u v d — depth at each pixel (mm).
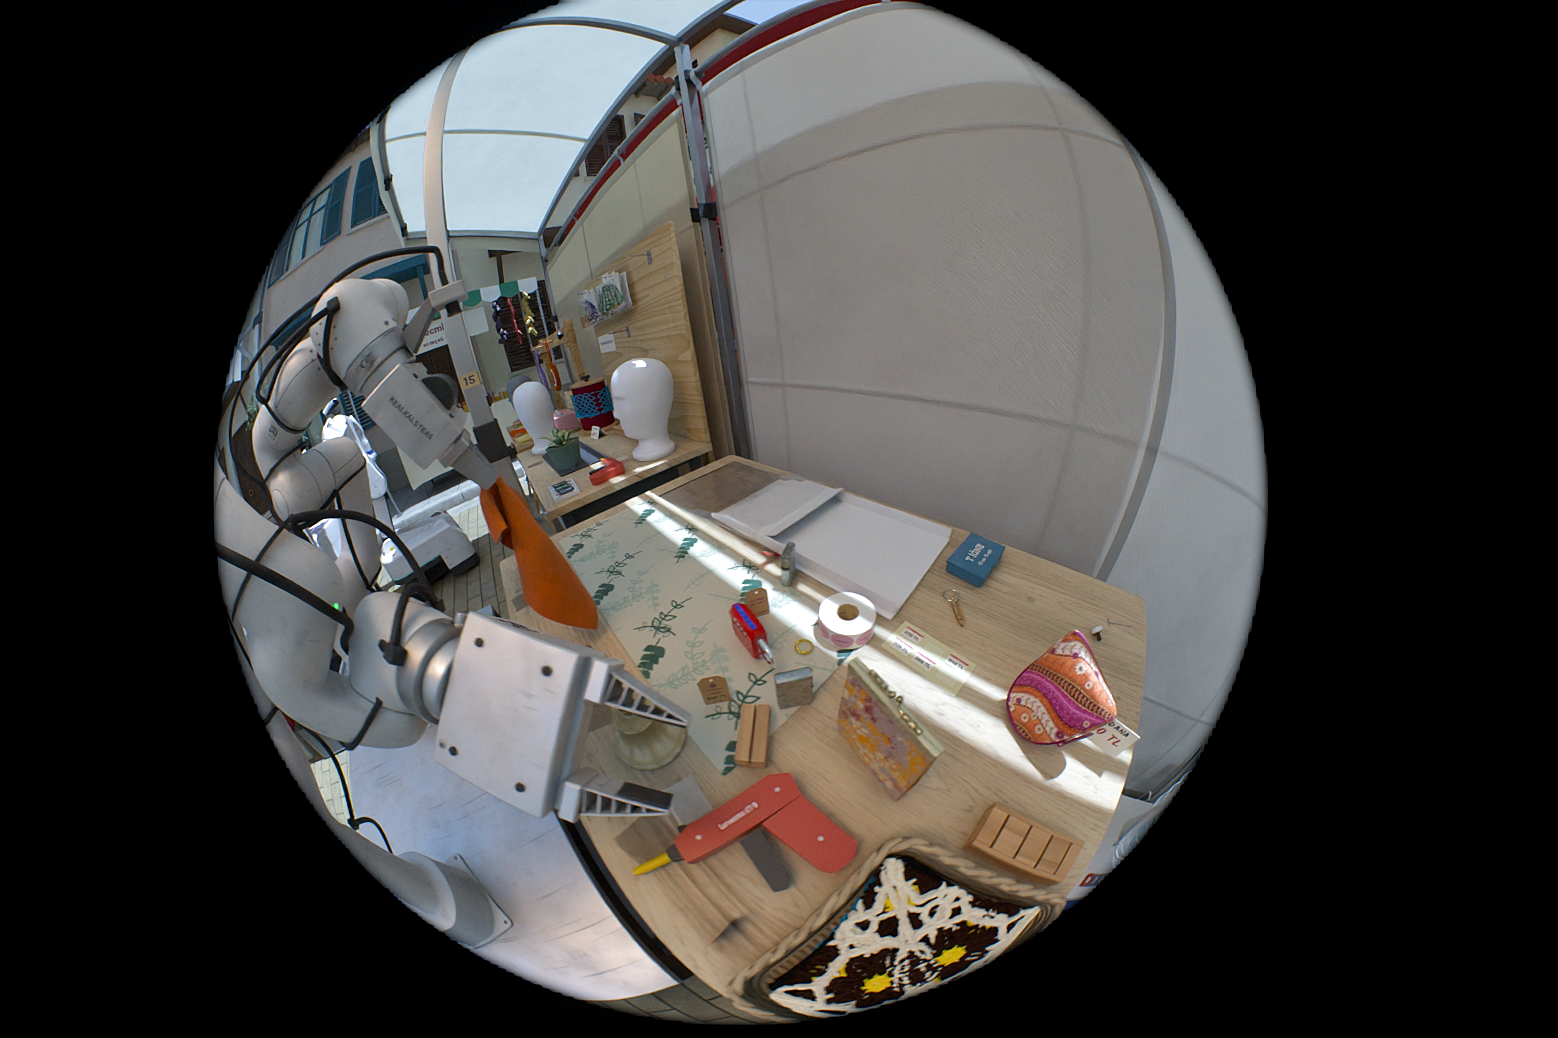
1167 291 175
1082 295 292
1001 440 482
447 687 151
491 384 4398
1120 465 334
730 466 916
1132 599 304
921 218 412
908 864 153
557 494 809
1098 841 91
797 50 330
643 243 833
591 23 258
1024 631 334
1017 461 472
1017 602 375
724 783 260
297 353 139
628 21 308
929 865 151
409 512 2816
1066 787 164
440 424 236
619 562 591
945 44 158
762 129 501
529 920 146
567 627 461
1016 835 140
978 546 459
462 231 1460
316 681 92
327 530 1149
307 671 86
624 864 191
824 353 688
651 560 586
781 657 380
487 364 4264
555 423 1492
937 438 573
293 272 1237
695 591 503
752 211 637
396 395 202
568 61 437
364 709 121
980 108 229
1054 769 186
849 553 521
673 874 185
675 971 126
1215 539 199
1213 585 202
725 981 90
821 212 531
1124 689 212
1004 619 359
